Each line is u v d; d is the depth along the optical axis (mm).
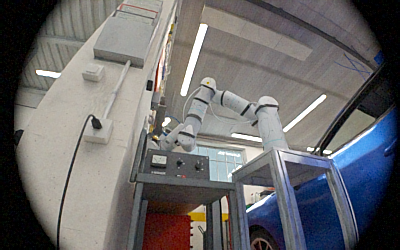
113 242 573
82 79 713
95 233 432
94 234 430
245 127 5045
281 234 1179
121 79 752
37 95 4284
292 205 511
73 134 568
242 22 2513
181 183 630
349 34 2639
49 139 527
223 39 2863
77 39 3253
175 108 4310
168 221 1538
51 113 579
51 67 3812
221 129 5116
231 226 611
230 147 5603
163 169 726
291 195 532
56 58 3622
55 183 463
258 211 1510
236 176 812
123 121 665
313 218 981
